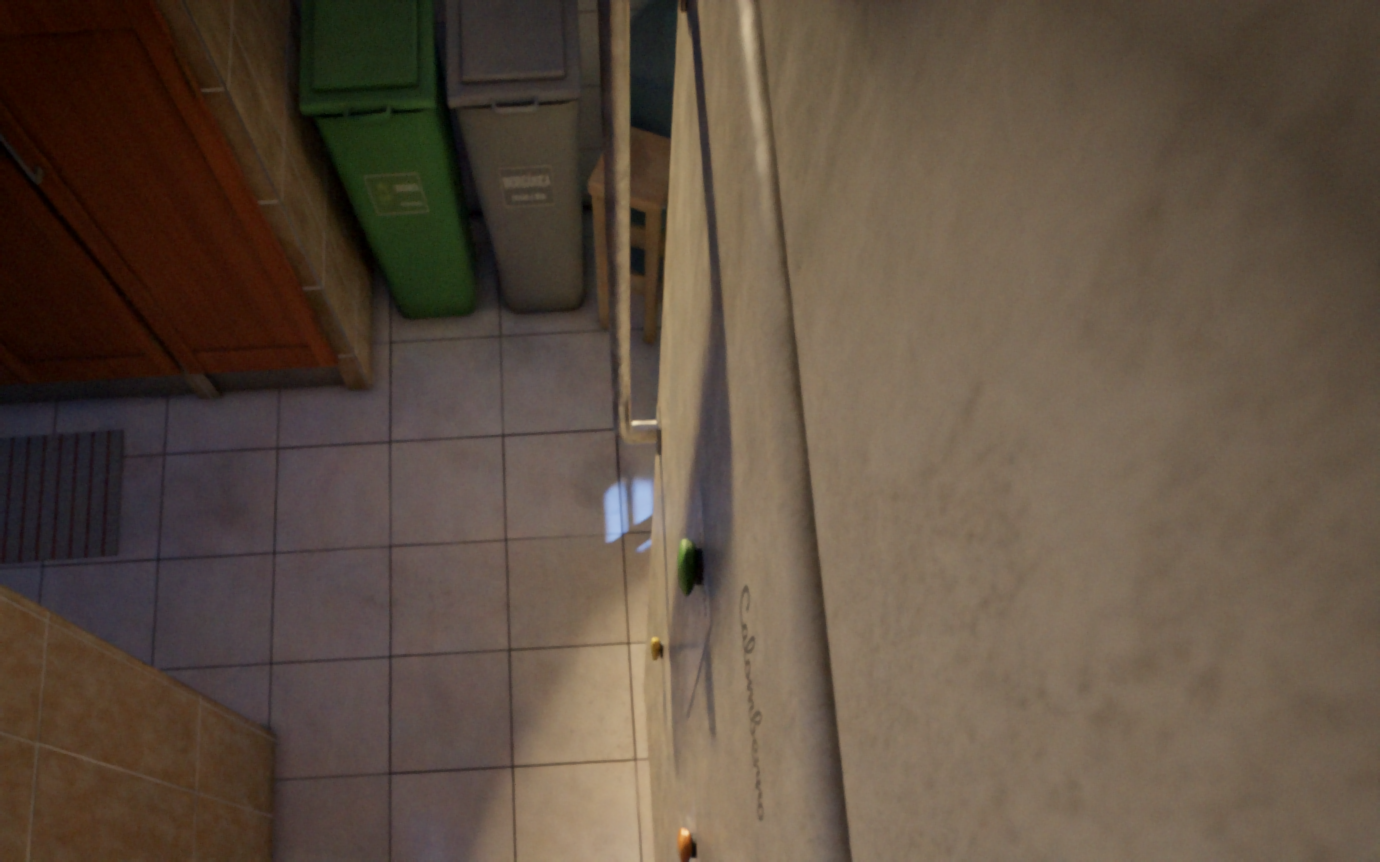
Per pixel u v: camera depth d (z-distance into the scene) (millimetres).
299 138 1191
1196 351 54
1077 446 69
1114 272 63
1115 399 63
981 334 85
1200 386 54
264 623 1416
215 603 1424
